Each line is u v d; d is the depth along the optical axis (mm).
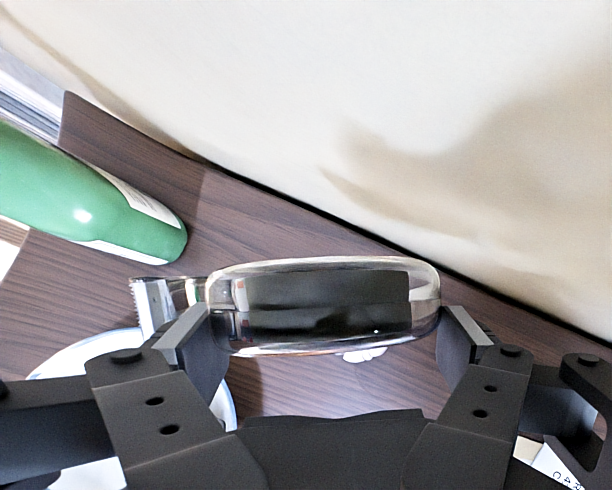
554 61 79
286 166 250
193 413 58
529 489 59
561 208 143
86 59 252
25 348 338
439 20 82
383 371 341
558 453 104
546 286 260
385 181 198
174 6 137
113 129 328
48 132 713
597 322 297
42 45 284
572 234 161
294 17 105
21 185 241
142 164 329
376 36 95
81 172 255
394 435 68
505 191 149
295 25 107
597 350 341
